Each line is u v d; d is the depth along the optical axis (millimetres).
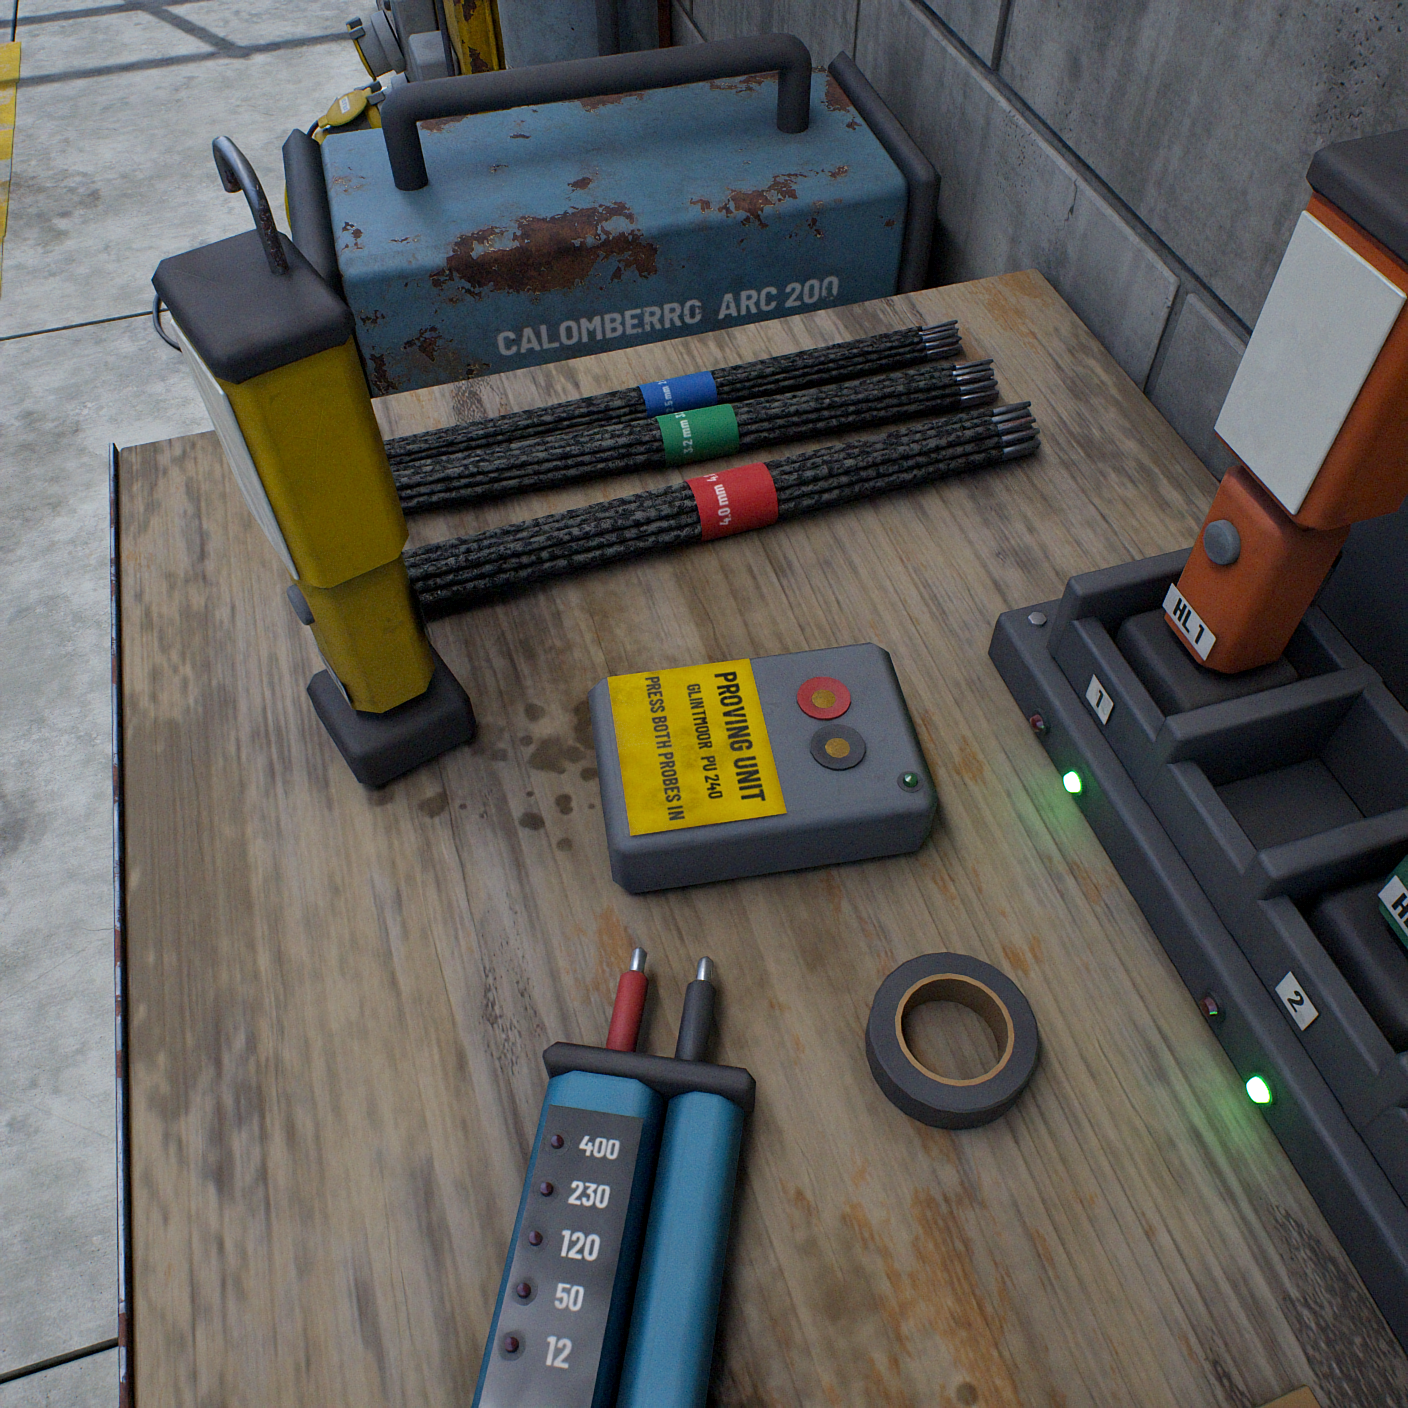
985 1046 442
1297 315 359
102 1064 1332
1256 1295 390
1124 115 643
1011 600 578
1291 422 373
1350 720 458
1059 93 695
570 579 590
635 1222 385
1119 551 598
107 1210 1237
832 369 671
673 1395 350
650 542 584
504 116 834
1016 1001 433
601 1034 447
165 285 365
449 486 608
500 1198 411
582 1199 382
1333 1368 377
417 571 557
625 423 627
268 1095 434
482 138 816
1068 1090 432
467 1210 409
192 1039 447
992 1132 423
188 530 614
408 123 744
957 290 736
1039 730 513
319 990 459
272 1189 414
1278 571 413
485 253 743
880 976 460
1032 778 515
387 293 740
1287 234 550
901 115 896
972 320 717
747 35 1174
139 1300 393
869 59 925
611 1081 406
